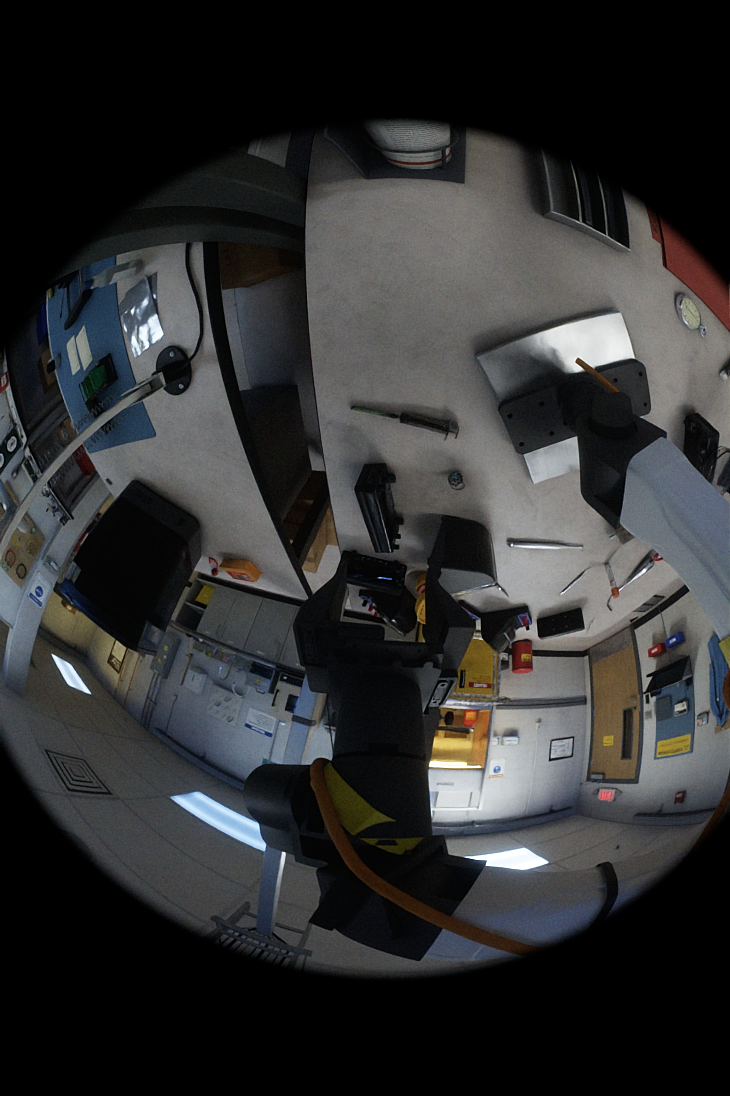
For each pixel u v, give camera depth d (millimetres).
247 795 98
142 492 457
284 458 803
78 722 763
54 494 706
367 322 199
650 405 154
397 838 62
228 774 1969
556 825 1370
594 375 142
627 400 116
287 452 813
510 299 148
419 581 556
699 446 129
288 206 65
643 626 2009
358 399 278
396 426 301
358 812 73
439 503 392
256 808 90
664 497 86
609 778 1414
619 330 115
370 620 2953
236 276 356
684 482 76
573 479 298
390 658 154
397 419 293
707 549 58
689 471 75
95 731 928
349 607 2905
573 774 1974
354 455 347
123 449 372
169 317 161
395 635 2761
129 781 708
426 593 229
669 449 86
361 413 293
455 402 260
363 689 142
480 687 2379
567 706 2641
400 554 517
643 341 112
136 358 200
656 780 713
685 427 153
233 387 285
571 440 242
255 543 588
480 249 109
